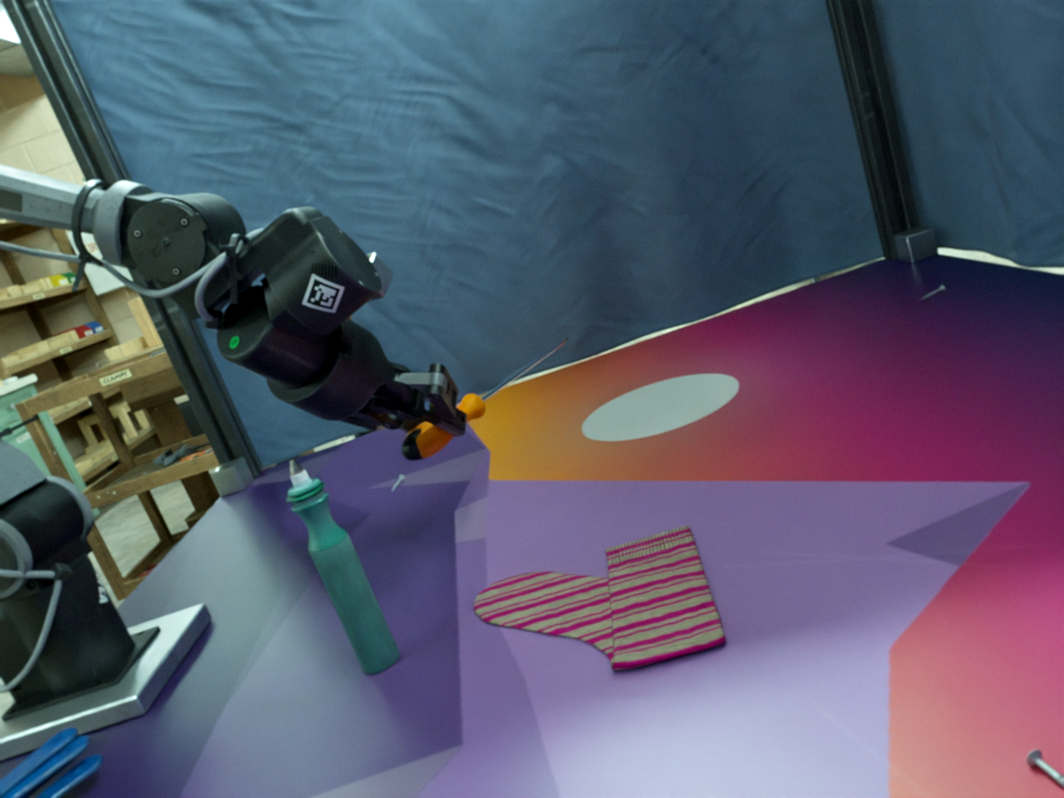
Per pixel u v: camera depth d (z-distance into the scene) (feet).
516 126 3.523
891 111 3.403
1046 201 2.682
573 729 1.339
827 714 1.183
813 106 3.568
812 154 3.624
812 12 3.461
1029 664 1.144
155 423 10.911
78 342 16.311
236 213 1.816
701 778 1.148
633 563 1.782
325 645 1.922
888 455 1.878
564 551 1.969
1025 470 1.623
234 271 1.675
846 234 3.705
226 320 1.790
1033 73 2.544
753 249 3.735
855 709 1.174
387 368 1.965
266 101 3.504
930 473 1.736
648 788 1.163
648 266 3.729
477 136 3.561
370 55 3.438
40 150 16.835
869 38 3.328
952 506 1.588
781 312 3.400
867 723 1.141
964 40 2.865
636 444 2.497
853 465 1.889
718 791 1.116
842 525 1.657
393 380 1.974
